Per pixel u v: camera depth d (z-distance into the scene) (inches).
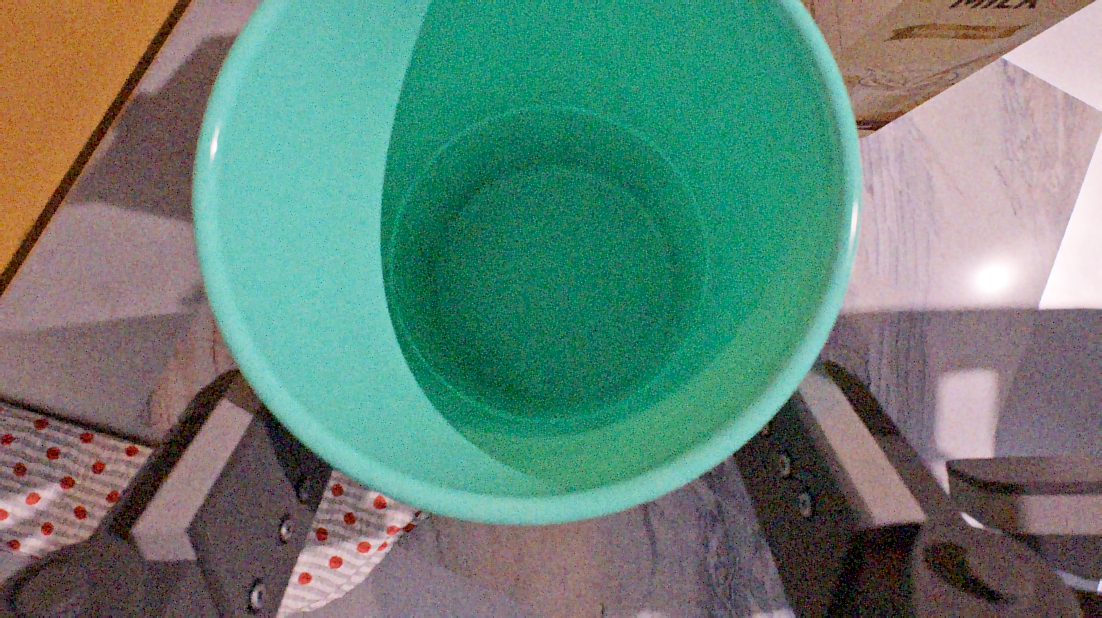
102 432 11.39
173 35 12.37
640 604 12.06
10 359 11.36
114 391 11.49
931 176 13.80
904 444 2.92
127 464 11.04
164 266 11.84
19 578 2.09
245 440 2.72
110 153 11.97
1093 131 14.39
